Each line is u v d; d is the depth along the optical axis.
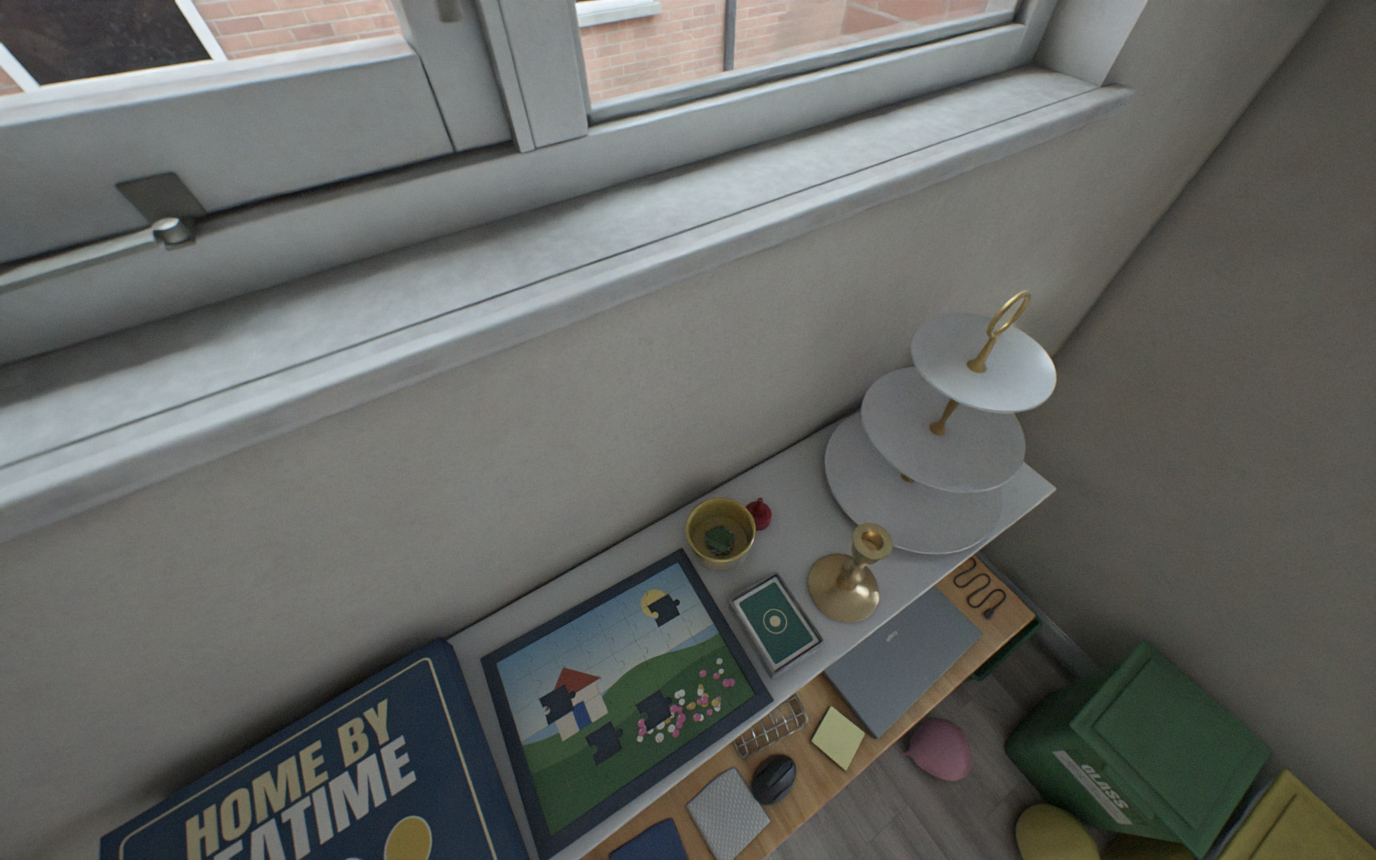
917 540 0.666
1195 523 1.248
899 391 0.682
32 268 0.267
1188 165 0.922
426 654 0.539
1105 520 1.448
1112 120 0.648
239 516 0.346
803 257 0.492
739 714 0.550
